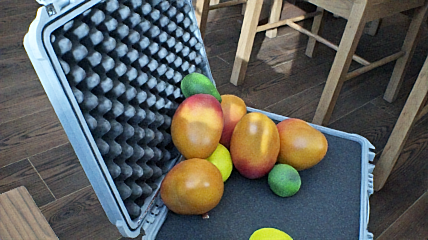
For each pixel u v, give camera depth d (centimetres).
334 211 86.8
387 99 155.7
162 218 79.6
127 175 72.5
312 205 87.5
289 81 159.2
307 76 164.0
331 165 98.6
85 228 94.8
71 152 114.4
